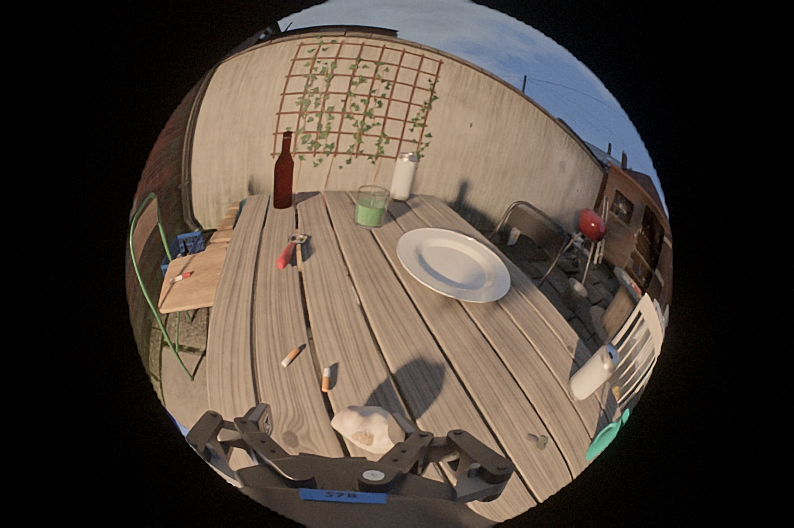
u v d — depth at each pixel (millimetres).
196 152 1071
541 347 367
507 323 408
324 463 63
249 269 376
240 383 208
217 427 54
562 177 2574
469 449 78
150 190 528
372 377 277
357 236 546
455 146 1930
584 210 1989
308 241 489
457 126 1800
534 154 2207
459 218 786
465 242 595
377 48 1125
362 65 1218
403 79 1394
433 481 55
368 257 488
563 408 249
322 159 1658
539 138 2073
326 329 322
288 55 910
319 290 382
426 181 2083
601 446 95
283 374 245
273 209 581
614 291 2493
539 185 2534
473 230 729
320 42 912
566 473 114
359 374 276
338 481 51
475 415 249
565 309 1756
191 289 562
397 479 53
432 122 1723
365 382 269
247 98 1036
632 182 2063
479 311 422
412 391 271
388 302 396
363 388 261
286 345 281
